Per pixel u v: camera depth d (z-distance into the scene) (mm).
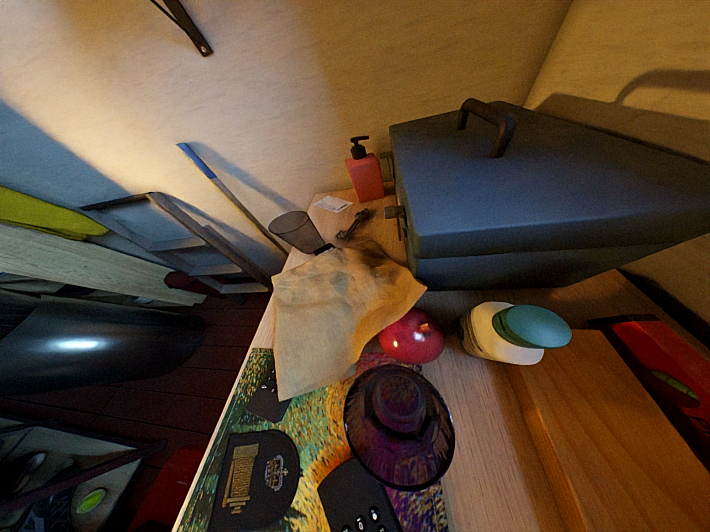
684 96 184
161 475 772
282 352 227
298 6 283
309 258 398
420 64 337
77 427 1048
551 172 156
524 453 161
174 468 780
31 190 664
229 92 384
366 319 248
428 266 194
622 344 183
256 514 168
